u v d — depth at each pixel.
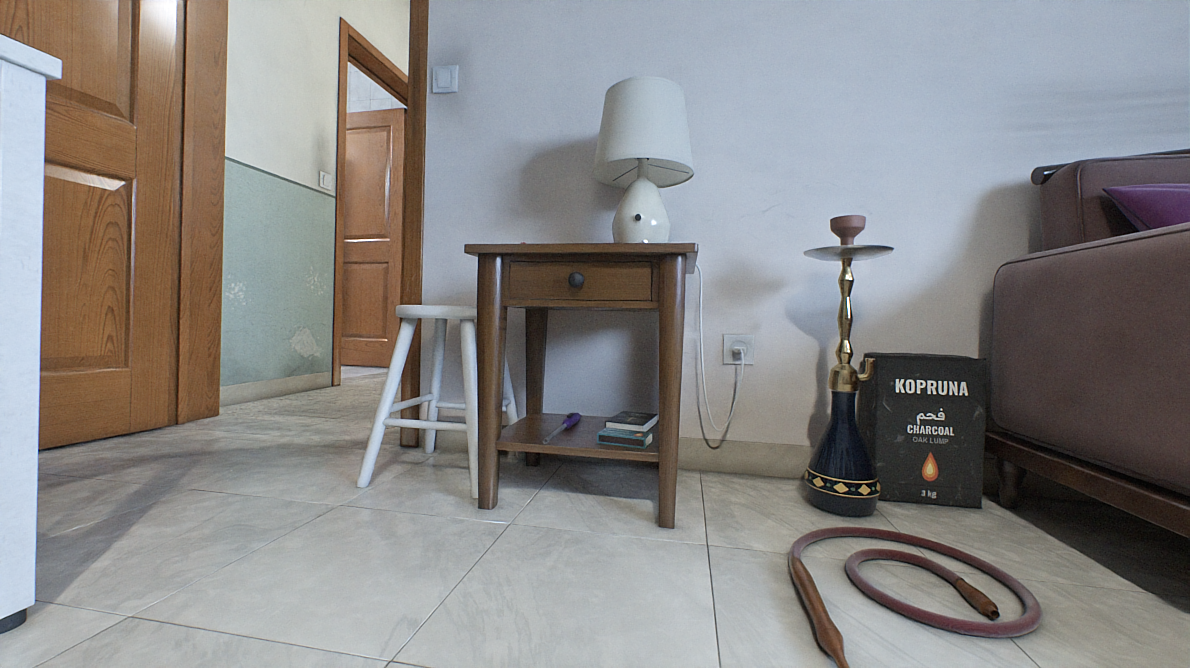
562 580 0.761
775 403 1.320
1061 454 0.965
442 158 1.506
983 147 1.227
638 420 1.175
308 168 2.552
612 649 0.604
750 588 0.751
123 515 0.962
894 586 0.767
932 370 1.125
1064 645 0.633
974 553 0.887
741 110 1.338
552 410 1.438
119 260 1.541
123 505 1.011
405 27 3.386
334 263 2.752
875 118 1.275
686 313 1.365
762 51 1.328
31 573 0.630
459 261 1.495
